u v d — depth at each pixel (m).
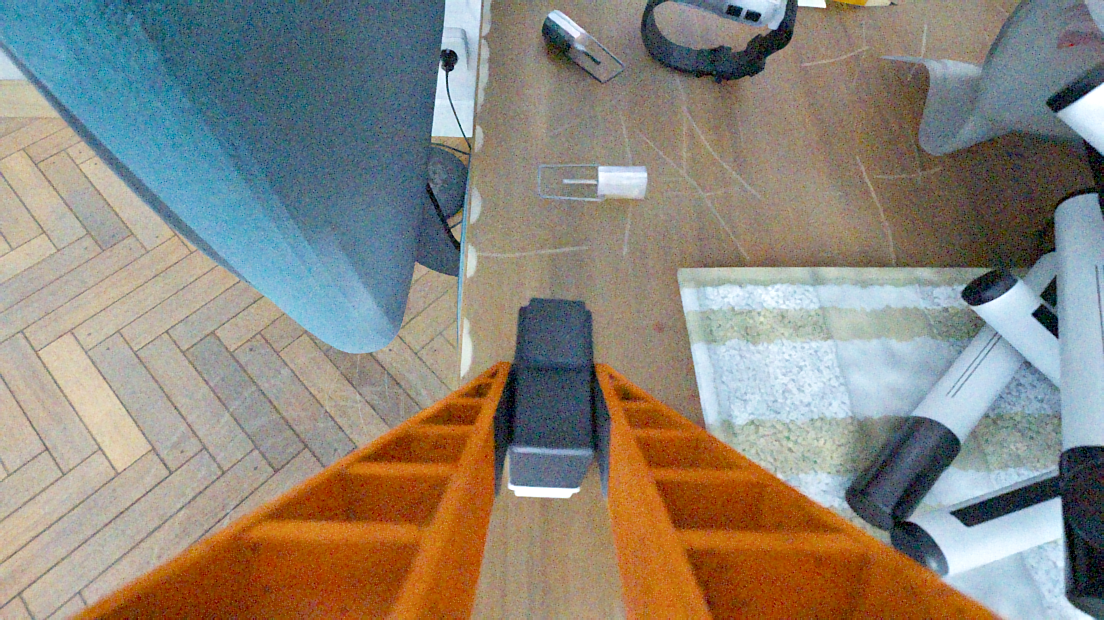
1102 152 0.125
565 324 0.124
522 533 0.144
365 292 0.192
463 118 1.102
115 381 0.873
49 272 0.950
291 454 0.841
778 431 0.158
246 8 0.086
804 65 0.238
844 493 0.146
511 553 0.142
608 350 0.170
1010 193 0.212
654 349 0.171
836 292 0.180
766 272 0.182
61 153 1.066
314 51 0.112
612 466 0.092
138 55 0.073
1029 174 0.217
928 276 0.186
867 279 0.184
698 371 0.165
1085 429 0.116
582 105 0.217
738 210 0.199
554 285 0.179
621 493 0.080
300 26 0.103
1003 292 0.147
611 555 0.143
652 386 0.166
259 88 0.095
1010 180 0.215
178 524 0.786
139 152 0.088
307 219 0.130
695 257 0.188
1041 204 0.210
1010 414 0.165
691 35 0.242
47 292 0.933
